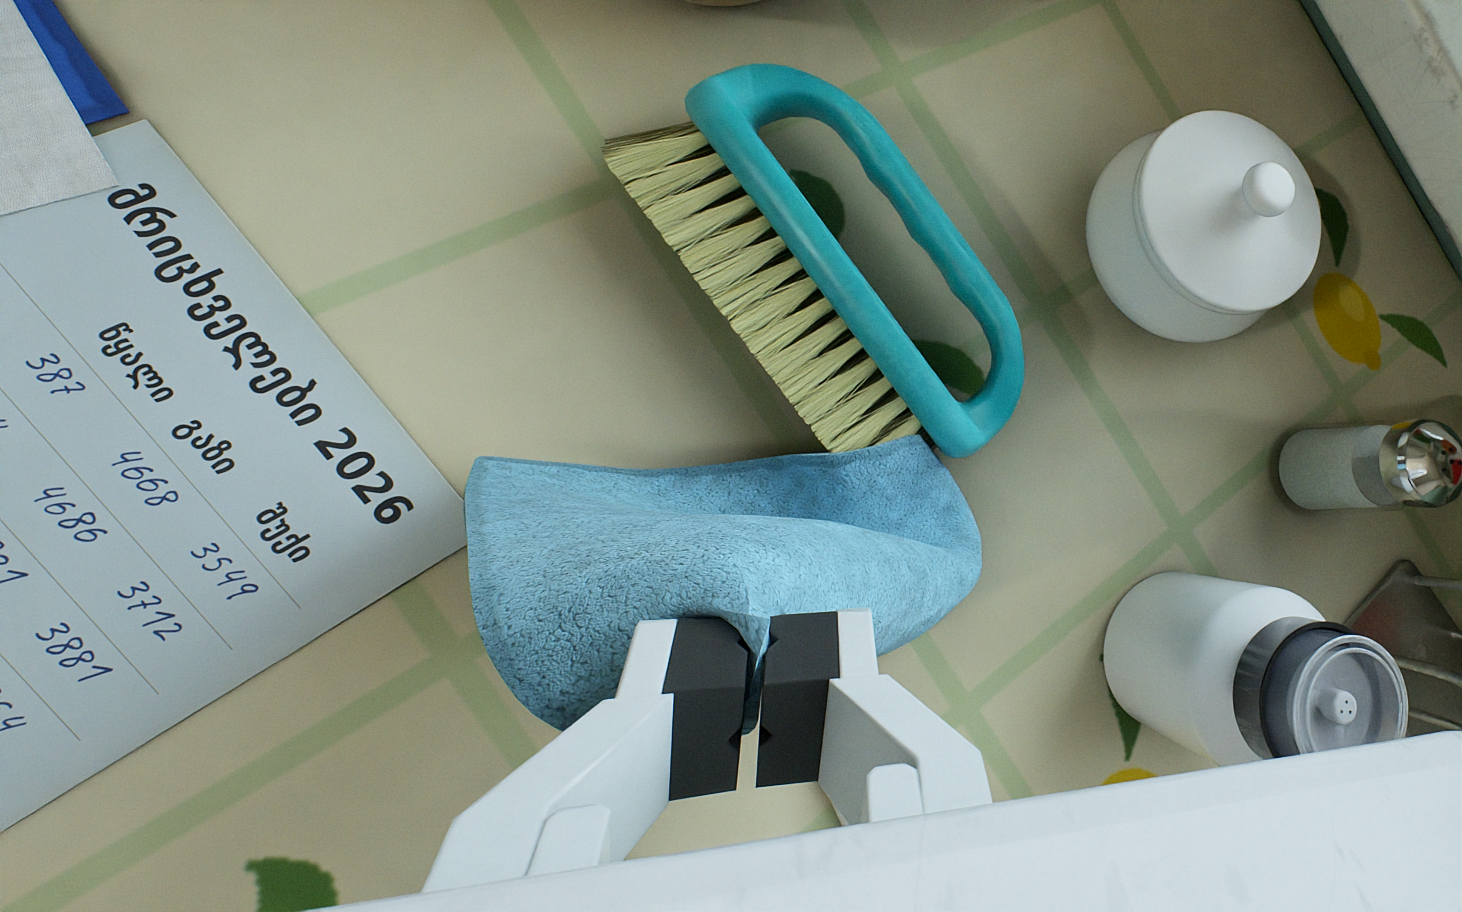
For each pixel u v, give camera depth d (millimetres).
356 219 248
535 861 79
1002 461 318
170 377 224
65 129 222
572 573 131
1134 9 384
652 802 104
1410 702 374
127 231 225
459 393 251
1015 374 282
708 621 117
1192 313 305
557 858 80
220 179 236
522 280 263
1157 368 355
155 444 220
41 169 219
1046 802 89
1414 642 381
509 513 181
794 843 79
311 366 236
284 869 216
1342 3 311
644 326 275
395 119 256
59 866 200
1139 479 341
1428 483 298
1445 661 386
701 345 281
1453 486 300
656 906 70
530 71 275
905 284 315
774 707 110
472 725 238
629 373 271
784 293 260
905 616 201
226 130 239
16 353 212
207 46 241
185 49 238
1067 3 369
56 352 215
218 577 220
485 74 269
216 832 213
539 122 273
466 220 259
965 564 254
